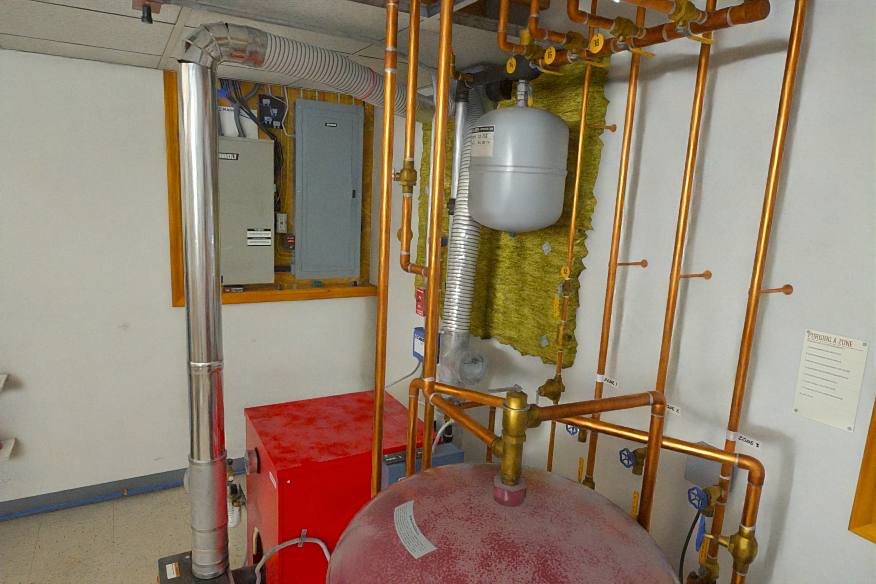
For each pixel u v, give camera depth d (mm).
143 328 2847
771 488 1371
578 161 1701
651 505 1002
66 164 2561
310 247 3203
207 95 1553
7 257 2519
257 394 3202
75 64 2507
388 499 929
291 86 2947
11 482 2692
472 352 1951
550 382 1821
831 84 1214
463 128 2039
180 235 2840
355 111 3186
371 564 791
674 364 1598
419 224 2831
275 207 3120
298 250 3177
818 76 1236
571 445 1988
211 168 1594
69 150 2556
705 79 1332
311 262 3222
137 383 2882
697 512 1489
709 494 1299
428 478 970
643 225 1669
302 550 1723
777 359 1344
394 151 3135
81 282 2677
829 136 1223
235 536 2678
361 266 3495
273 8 1600
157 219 2785
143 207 2745
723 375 1468
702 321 1513
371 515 900
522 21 2111
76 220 2620
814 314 1267
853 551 1221
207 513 1771
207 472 1746
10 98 2420
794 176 1290
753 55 1359
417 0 1177
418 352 2377
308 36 1897
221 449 1771
